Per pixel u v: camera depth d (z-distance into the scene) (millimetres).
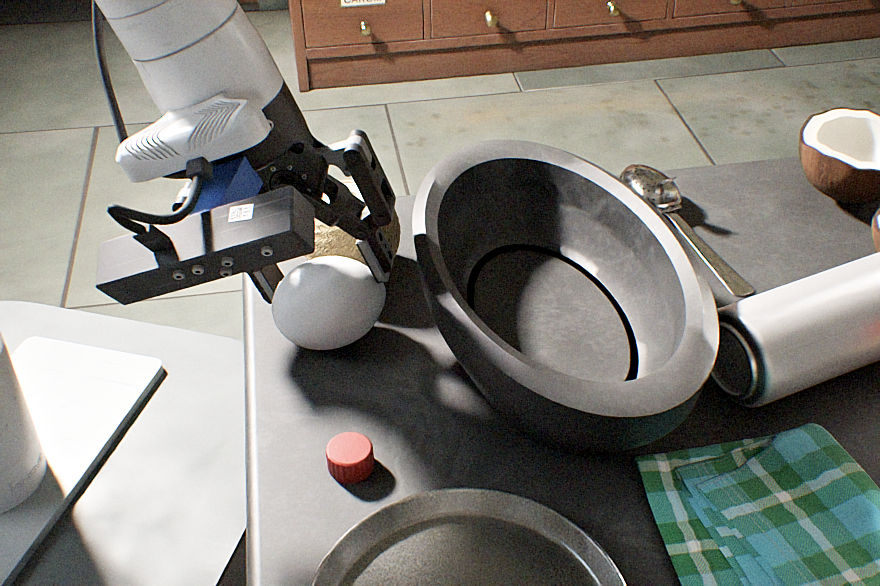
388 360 708
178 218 546
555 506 607
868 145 854
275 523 600
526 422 598
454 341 624
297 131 632
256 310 752
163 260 558
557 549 581
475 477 625
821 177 815
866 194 808
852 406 670
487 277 737
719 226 829
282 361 709
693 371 574
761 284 770
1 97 2112
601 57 2195
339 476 621
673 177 817
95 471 928
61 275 1649
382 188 672
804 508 594
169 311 1575
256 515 605
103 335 1073
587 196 741
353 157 634
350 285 683
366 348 718
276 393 684
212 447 949
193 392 1005
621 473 627
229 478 919
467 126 2008
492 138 1971
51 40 2317
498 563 574
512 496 596
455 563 574
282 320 686
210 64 585
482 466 632
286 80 2168
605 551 582
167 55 582
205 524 880
